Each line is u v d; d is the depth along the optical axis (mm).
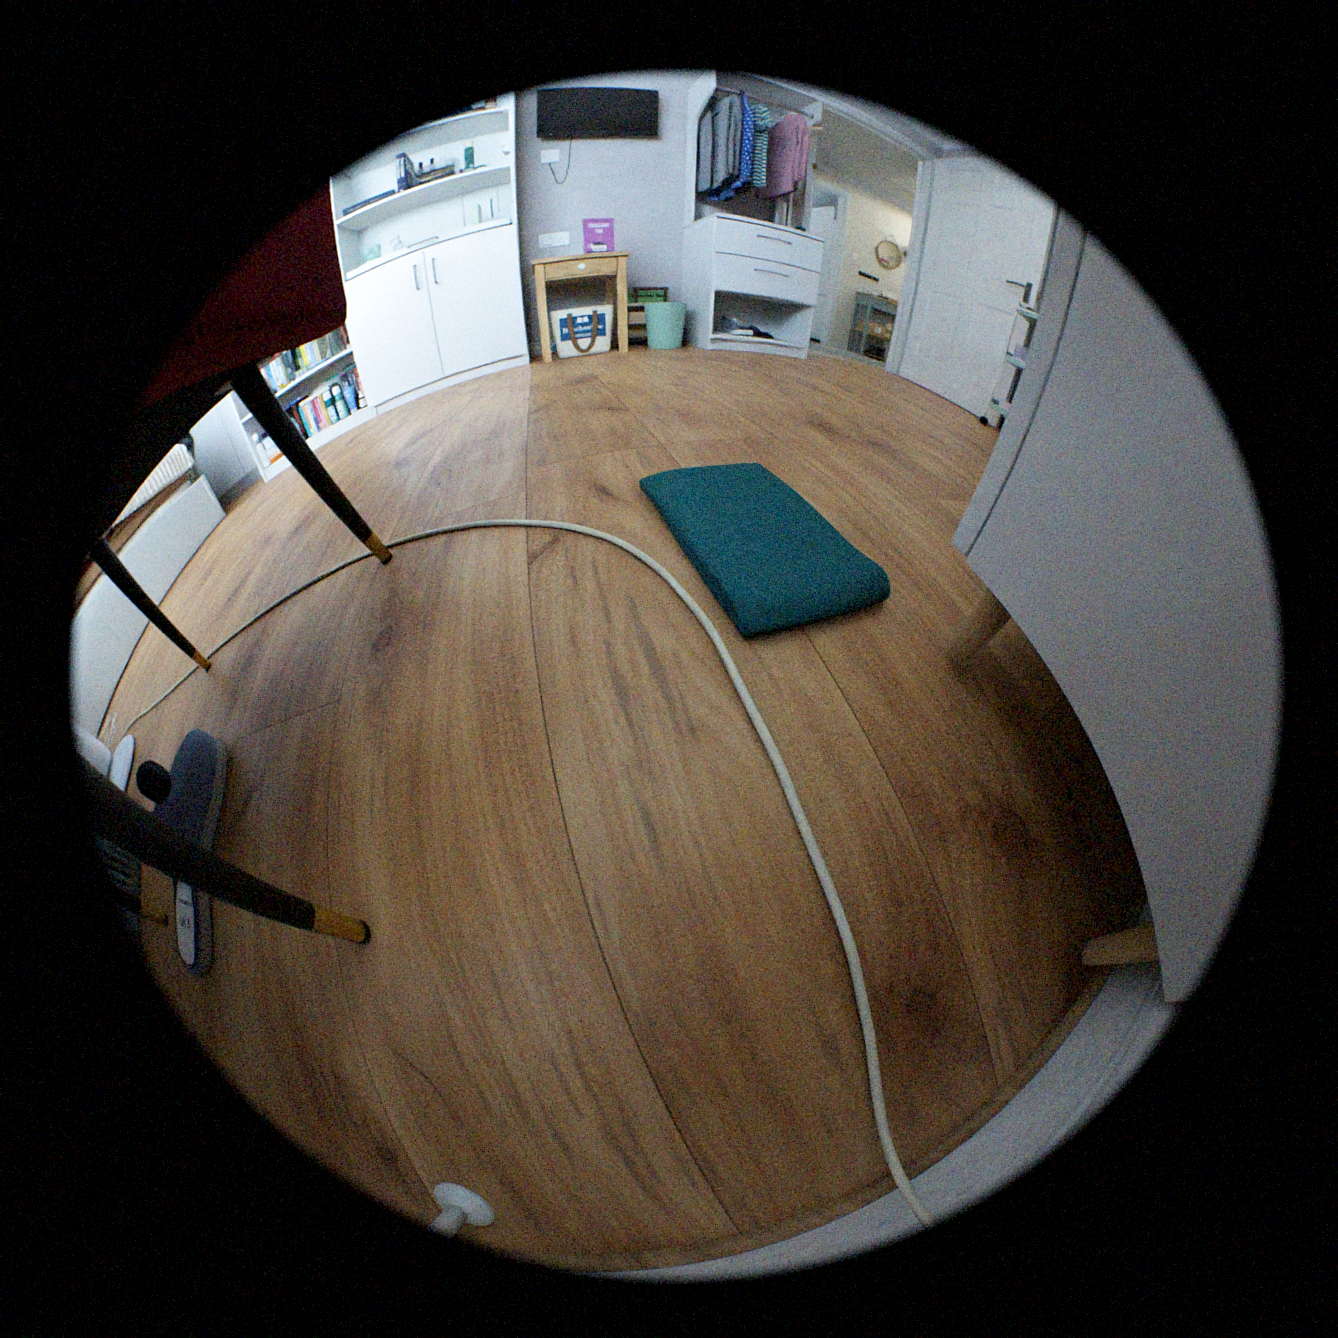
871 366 1853
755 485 371
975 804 200
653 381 774
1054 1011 88
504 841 190
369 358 804
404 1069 89
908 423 762
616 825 200
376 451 645
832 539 318
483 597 299
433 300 741
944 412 1103
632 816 203
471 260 656
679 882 183
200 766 138
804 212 790
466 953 148
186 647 192
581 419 573
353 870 162
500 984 140
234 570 403
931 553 362
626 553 330
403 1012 115
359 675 250
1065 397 80
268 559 395
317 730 217
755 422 571
